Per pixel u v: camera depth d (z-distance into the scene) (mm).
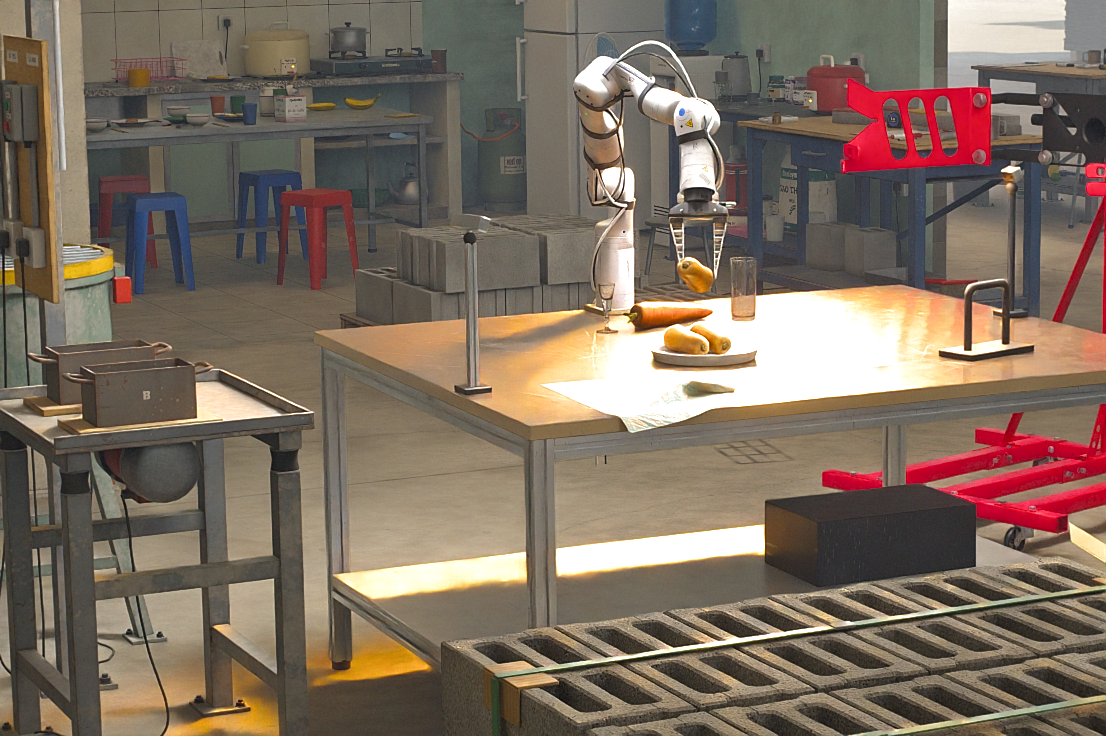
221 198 14913
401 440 9206
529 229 10700
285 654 5666
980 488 7758
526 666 3255
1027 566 3709
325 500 6434
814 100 12490
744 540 6702
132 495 5754
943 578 3652
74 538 5438
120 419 5525
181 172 14796
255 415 5696
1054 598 3539
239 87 14819
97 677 5501
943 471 8071
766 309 6599
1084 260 8155
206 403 5841
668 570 6418
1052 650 3303
